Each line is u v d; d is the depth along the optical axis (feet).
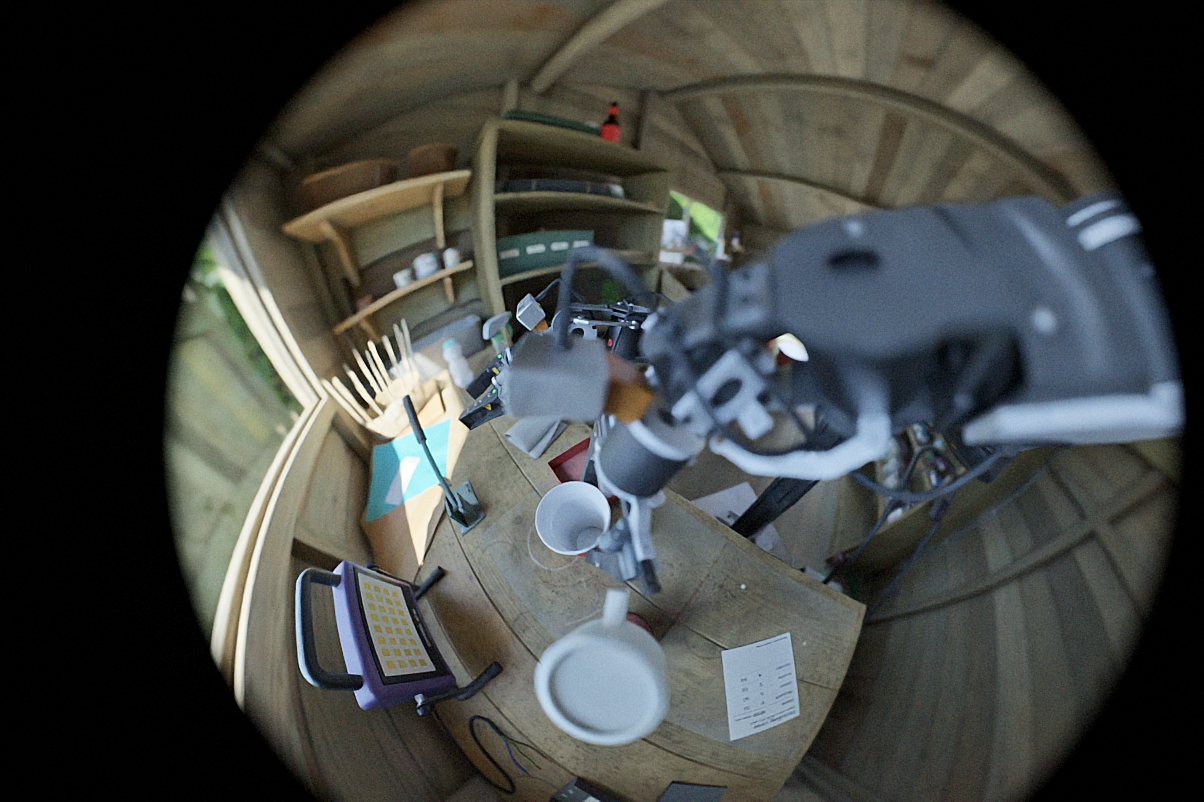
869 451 0.208
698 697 0.460
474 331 1.771
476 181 0.641
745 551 0.956
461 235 1.197
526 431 1.155
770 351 9.022
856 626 0.627
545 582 0.721
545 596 0.678
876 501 3.939
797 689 0.444
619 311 0.928
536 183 1.027
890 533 2.189
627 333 0.898
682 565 0.885
